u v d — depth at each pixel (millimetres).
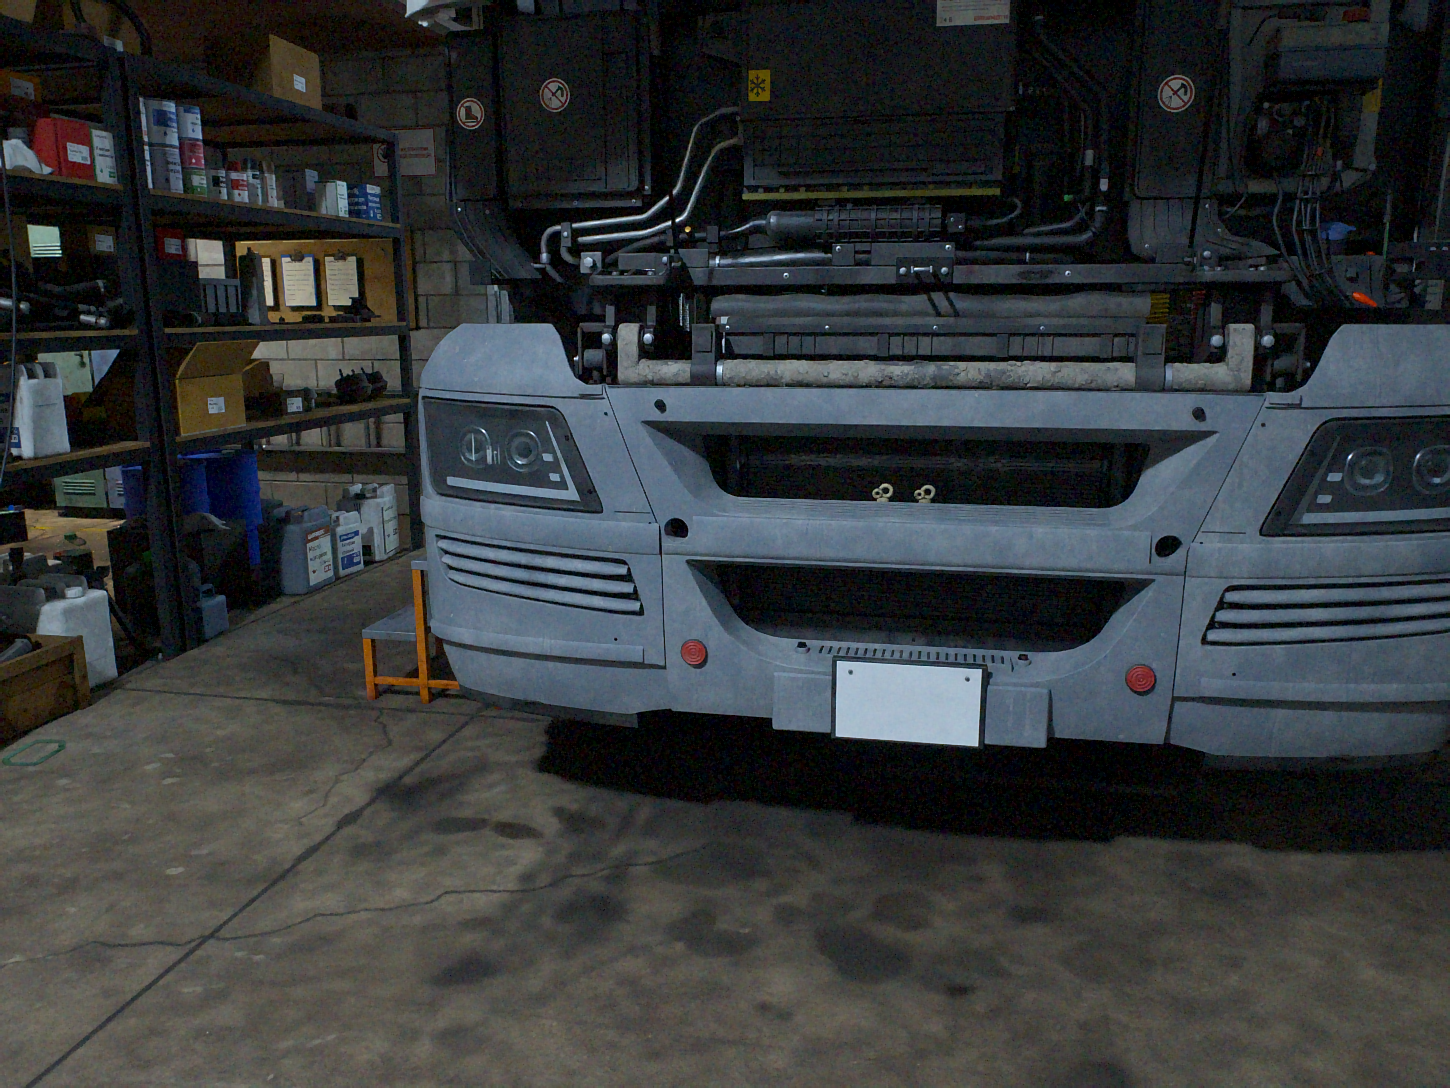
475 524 2632
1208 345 2221
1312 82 2209
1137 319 2321
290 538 5206
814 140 2403
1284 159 2231
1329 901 2518
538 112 2531
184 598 4363
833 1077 1950
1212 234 2310
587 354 2486
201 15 5884
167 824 2916
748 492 2664
